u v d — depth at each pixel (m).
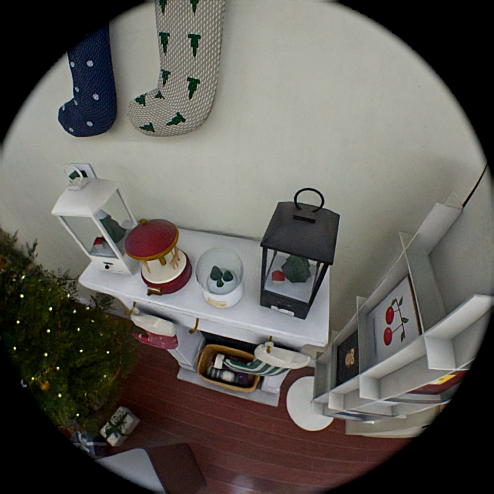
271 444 1.136
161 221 0.476
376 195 0.463
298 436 1.155
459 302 0.259
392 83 0.311
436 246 0.333
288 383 1.350
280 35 0.306
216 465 1.073
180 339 1.072
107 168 0.599
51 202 0.798
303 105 0.375
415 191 0.430
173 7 0.255
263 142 0.445
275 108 0.391
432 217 0.301
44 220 0.920
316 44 0.303
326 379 0.824
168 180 0.580
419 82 0.294
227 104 0.406
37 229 1.009
